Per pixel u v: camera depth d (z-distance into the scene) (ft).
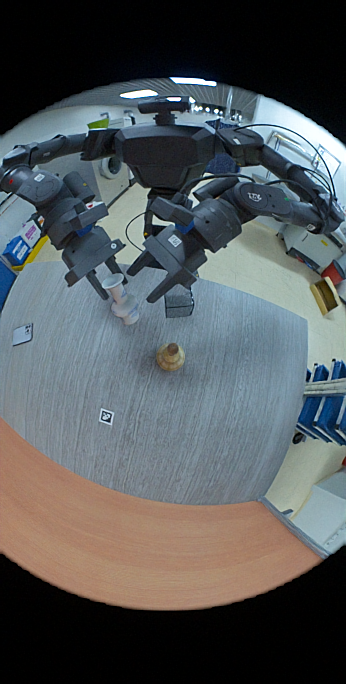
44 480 0.895
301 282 4.887
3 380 1.560
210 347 1.704
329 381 1.837
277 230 5.232
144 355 1.681
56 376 1.615
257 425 1.524
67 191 0.483
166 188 1.205
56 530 0.310
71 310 1.782
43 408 1.523
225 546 0.451
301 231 3.601
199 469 1.422
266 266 4.933
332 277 4.260
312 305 4.678
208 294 1.831
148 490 1.349
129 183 5.947
